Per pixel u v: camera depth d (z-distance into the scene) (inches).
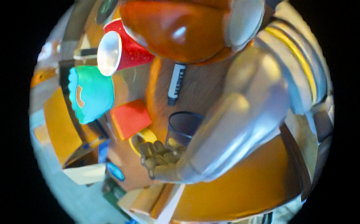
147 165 4.12
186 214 9.67
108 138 18.12
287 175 4.97
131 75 11.40
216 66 7.78
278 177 5.60
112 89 13.06
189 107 9.77
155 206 14.80
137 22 2.45
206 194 10.70
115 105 14.33
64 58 35.55
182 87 9.45
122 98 13.17
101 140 16.94
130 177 20.94
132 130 9.92
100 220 62.37
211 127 2.20
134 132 10.07
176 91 9.11
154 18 2.22
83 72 9.58
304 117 24.24
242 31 3.34
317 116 3.47
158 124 11.85
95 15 11.02
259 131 2.04
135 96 12.05
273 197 4.60
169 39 2.79
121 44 5.57
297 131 26.85
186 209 10.46
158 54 3.76
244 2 2.01
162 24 2.35
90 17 12.21
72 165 11.37
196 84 8.88
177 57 3.66
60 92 12.72
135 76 11.20
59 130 10.80
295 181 3.93
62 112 11.96
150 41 3.02
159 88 10.41
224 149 2.15
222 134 2.08
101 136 17.39
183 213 10.12
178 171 2.78
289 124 28.21
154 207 14.70
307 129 24.12
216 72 7.93
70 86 11.57
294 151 6.09
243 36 3.69
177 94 9.35
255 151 10.31
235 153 2.49
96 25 11.88
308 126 23.69
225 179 10.64
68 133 11.43
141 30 2.68
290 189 3.83
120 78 12.31
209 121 2.26
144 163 4.33
